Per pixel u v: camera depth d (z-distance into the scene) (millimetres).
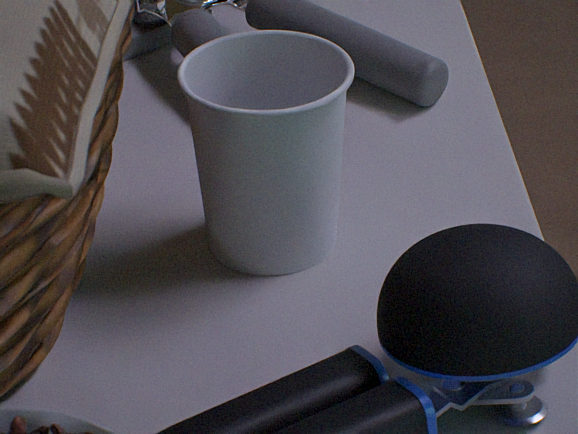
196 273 697
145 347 655
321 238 693
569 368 636
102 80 497
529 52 2421
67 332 665
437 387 613
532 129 2235
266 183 664
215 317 670
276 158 656
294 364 643
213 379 637
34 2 488
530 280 581
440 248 596
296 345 653
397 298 592
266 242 682
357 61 815
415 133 789
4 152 451
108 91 603
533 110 2278
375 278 690
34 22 481
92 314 675
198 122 662
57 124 464
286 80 707
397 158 770
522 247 592
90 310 677
